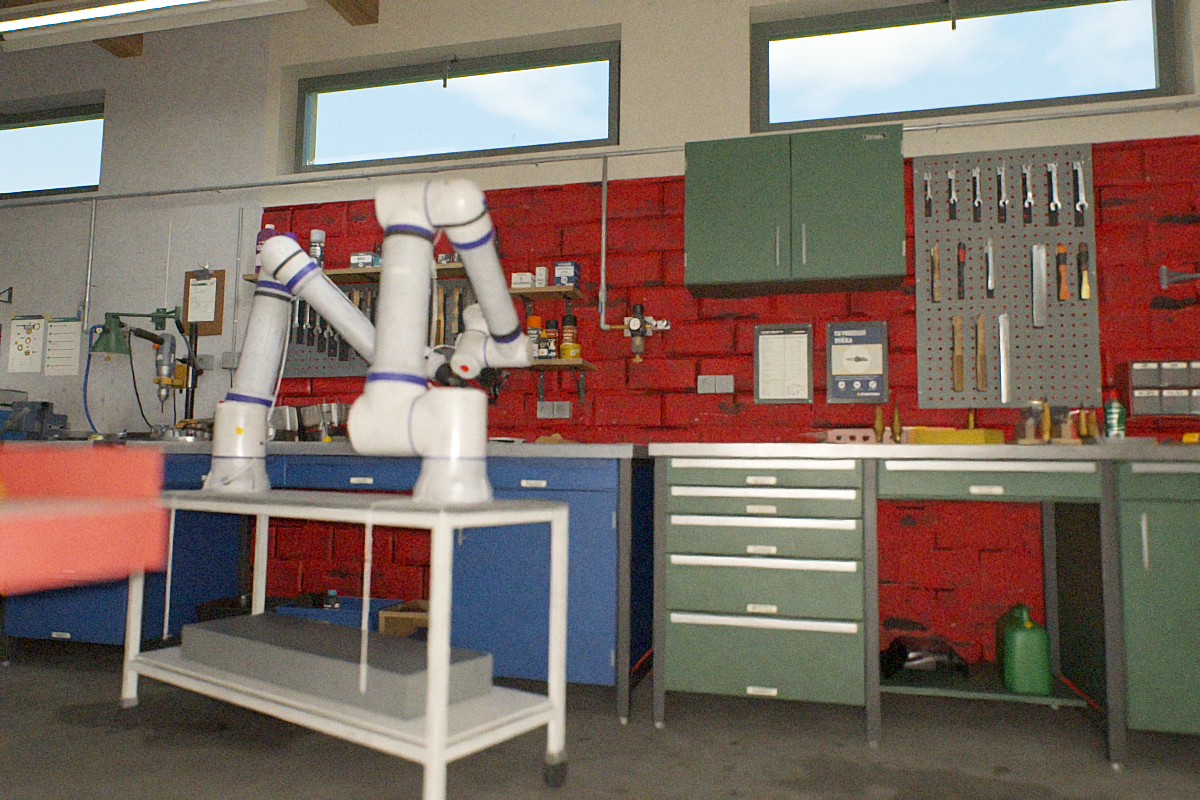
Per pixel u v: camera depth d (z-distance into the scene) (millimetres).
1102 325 2924
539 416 3371
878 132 2916
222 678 2222
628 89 3447
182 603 3321
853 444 2408
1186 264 2879
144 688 2901
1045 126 3024
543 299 3441
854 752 2334
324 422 3377
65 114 4318
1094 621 2459
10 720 2522
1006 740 2457
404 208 2140
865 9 3357
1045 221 2974
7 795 1955
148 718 2556
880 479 2413
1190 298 2863
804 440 2512
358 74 3889
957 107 3193
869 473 2441
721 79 3350
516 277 3361
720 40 3366
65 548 866
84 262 4086
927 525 3006
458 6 3687
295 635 2320
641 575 2978
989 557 2947
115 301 4016
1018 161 3015
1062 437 2362
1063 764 2260
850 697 2379
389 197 2152
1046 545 2839
